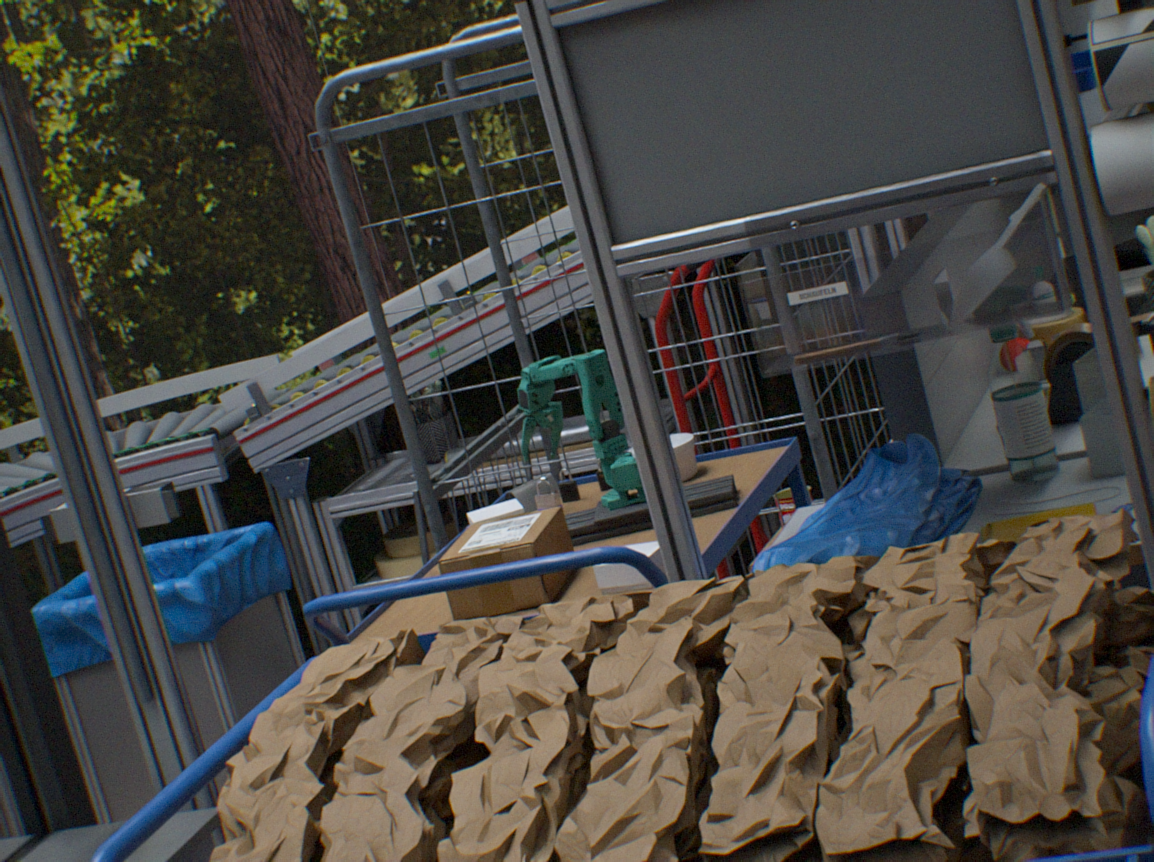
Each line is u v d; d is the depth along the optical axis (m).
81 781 3.814
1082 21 4.043
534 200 6.832
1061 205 5.074
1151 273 4.016
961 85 2.947
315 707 2.758
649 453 3.166
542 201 6.826
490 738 2.612
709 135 3.047
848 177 3.012
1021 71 2.924
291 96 6.954
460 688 2.686
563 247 6.671
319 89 6.926
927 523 3.343
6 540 3.747
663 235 3.082
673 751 2.462
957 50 2.938
